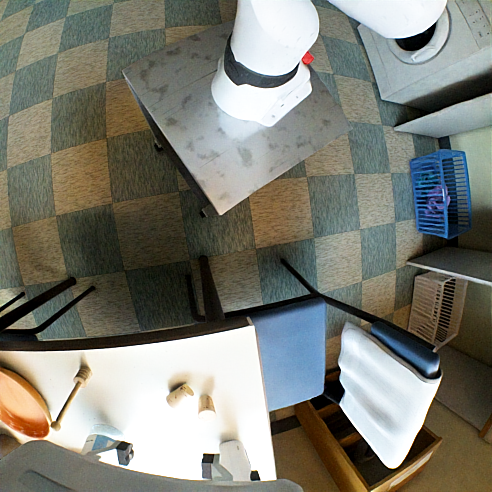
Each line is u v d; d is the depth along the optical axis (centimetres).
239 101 36.3
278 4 16.4
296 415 118.8
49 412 21.8
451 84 76.0
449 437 64.5
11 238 79.1
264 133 42.6
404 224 123.3
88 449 19.3
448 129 103.2
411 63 80.1
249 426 30.0
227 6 87.7
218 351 27.4
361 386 46.0
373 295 123.0
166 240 96.3
